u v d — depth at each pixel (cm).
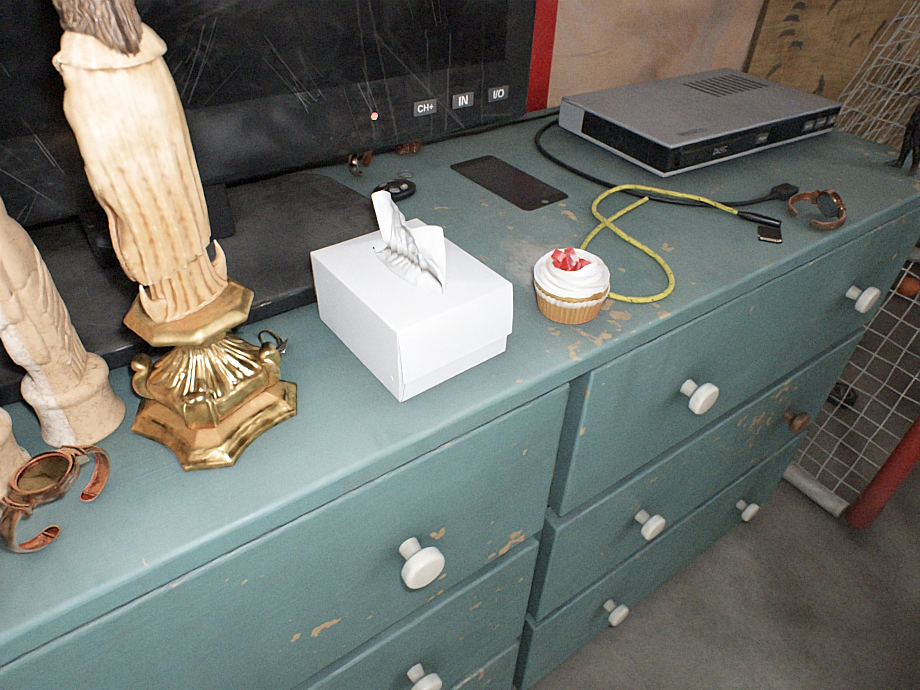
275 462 39.6
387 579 50.3
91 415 39.7
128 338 45.6
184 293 35.5
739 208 71.0
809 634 112.5
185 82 45.9
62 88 41.8
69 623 32.4
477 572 62.3
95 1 25.8
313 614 46.6
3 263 32.5
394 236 48.3
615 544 81.1
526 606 74.0
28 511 32.1
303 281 52.3
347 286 44.2
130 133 28.8
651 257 61.6
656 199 71.5
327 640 50.0
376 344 43.7
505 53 61.2
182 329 35.0
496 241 63.2
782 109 85.1
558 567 73.0
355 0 49.9
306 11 48.2
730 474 96.2
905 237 82.4
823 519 132.4
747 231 66.6
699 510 97.4
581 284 49.5
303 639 47.7
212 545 35.6
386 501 44.0
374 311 41.9
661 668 106.9
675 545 100.2
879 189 76.4
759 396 84.3
